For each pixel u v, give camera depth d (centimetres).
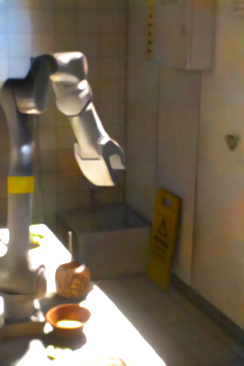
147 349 96.4
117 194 373.8
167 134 308.4
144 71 327.5
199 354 250.7
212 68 257.6
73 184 357.9
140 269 338.3
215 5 249.4
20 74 324.1
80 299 115.0
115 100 354.8
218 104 256.7
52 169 348.9
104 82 348.2
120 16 340.9
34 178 345.3
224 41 246.3
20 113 98.5
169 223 308.1
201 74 267.9
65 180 354.7
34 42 322.5
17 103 96.5
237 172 248.1
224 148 256.0
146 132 333.8
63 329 97.3
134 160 355.1
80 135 125.2
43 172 346.8
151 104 323.4
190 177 289.0
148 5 312.8
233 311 262.6
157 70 311.5
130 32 340.2
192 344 259.2
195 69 253.8
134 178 358.1
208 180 272.4
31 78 96.4
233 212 254.5
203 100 268.8
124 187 374.6
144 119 334.6
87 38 335.7
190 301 302.4
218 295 274.3
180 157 297.0
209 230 276.4
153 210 336.0
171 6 258.8
